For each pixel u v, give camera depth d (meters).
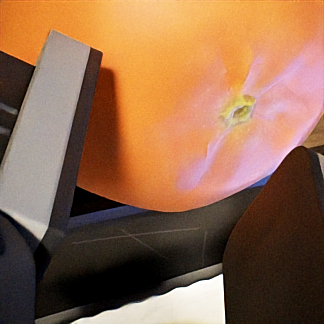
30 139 0.070
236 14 0.104
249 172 0.127
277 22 0.108
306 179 0.093
